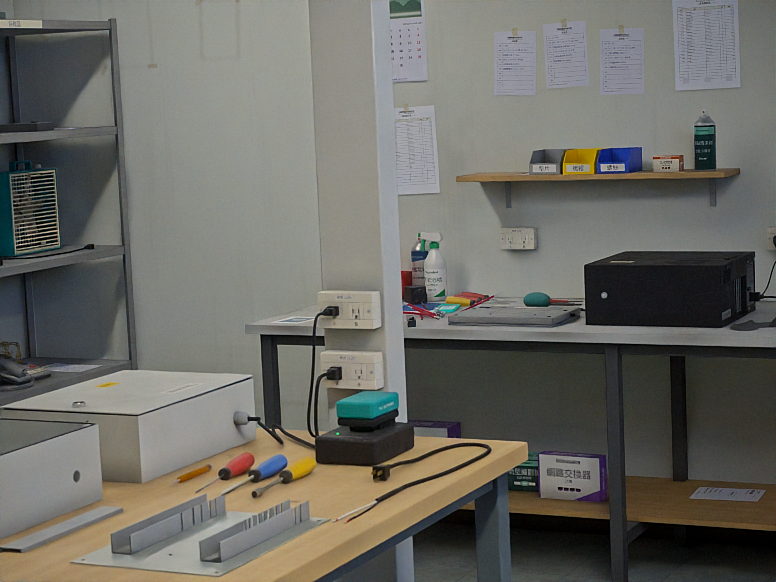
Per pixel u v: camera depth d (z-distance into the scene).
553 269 5.986
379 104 3.489
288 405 6.499
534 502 5.601
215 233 6.542
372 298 3.495
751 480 5.781
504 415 6.131
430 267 6.019
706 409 5.816
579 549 5.853
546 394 6.054
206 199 6.540
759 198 5.653
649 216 5.818
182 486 3.124
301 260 6.400
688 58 5.695
